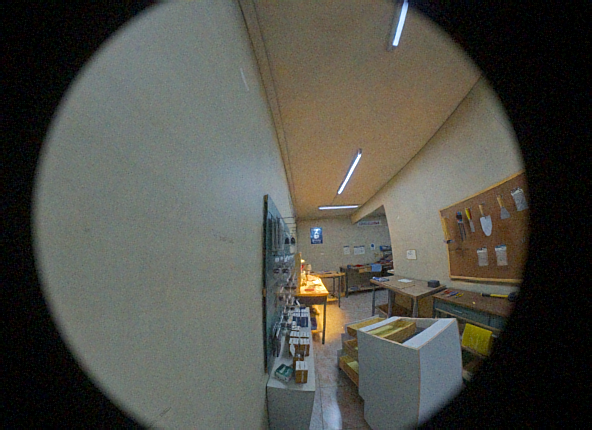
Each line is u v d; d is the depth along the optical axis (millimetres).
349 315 1927
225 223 281
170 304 113
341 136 1155
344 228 4074
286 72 577
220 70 192
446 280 673
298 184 2252
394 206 1812
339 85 630
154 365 53
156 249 112
